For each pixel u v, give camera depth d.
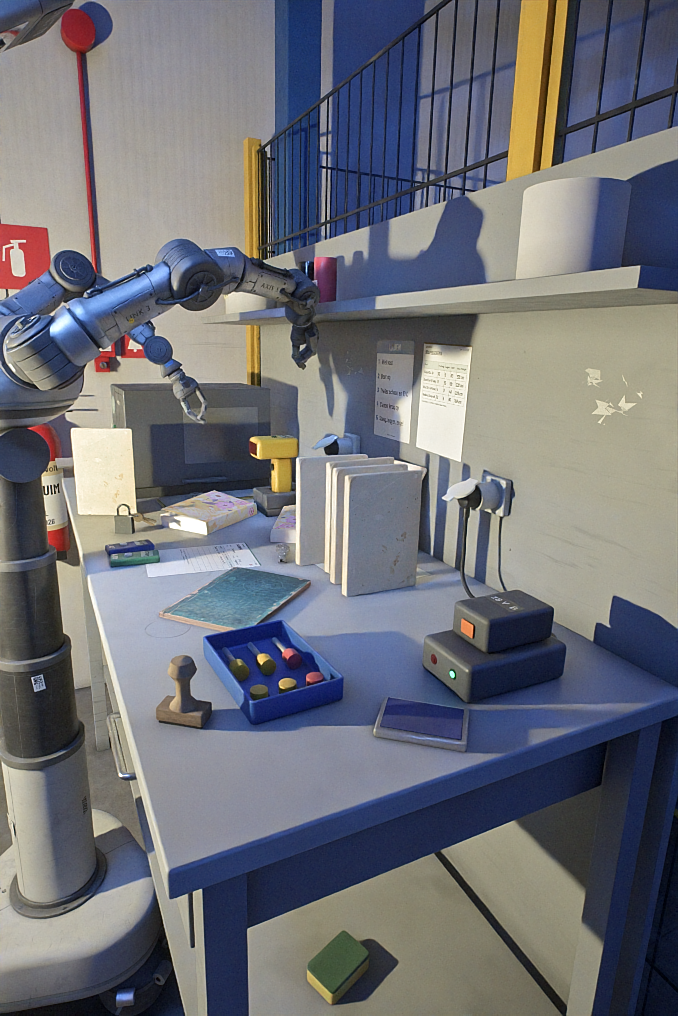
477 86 2.594
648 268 0.563
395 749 0.648
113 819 1.456
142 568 1.146
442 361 1.159
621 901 0.838
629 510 0.821
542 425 0.947
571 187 0.676
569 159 2.889
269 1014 0.982
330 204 2.311
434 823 0.716
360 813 0.569
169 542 1.298
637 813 0.801
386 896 1.197
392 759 0.632
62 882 1.213
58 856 1.196
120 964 1.186
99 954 1.156
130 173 2.108
